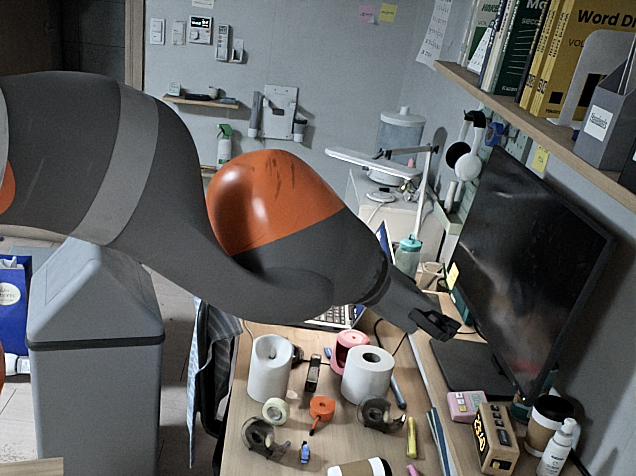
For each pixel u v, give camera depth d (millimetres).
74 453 1885
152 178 487
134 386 1811
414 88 2845
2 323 2576
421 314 726
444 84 2347
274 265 571
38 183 447
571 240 1010
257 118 3228
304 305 580
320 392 1409
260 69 3157
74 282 1615
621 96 771
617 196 750
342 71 3130
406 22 2999
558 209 1065
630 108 768
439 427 1289
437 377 1316
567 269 1007
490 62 1296
